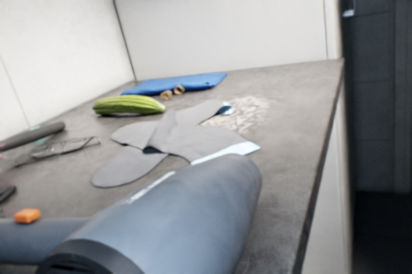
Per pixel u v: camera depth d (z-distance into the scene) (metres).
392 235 1.460
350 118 1.405
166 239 0.153
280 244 0.252
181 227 0.164
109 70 0.969
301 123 0.462
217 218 0.187
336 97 0.565
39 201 0.397
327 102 0.520
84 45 0.885
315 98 0.549
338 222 0.951
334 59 0.784
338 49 0.905
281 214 0.285
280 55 0.862
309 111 0.499
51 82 0.791
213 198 0.197
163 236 0.154
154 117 0.628
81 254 0.139
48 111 0.782
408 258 1.331
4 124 0.687
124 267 0.136
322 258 1.024
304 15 0.802
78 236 0.152
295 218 0.276
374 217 1.588
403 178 1.676
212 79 0.817
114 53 0.989
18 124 0.714
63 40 0.824
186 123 0.549
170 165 0.419
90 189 0.400
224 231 0.187
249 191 0.245
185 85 0.758
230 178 0.233
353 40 1.516
